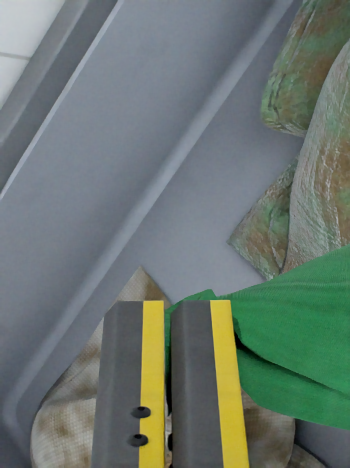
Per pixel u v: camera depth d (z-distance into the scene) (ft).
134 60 1.925
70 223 2.127
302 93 1.888
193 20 1.937
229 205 2.083
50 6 2.063
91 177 2.070
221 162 2.095
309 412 0.696
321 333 0.691
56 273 2.207
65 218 2.109
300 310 0.686
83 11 2.055
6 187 1.969
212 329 0.587
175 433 0.514
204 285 2.115
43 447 2.186
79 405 2.173
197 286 2.124
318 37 1.882
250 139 2.058
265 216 2.024
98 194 2.114
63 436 2.165
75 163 2.021
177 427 0.517
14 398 2.397
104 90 1.935
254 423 1.987
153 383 0.541
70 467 2.156
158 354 0.565
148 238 2.194
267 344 0.663
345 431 1.937
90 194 2.101
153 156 2.126
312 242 1.883
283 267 1.989
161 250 2.175
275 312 0.673
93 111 1.955
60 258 2.182
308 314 0.688
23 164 1.950
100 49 1.865
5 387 2.376
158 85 2.000
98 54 1.870
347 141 1.751
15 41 2.071
